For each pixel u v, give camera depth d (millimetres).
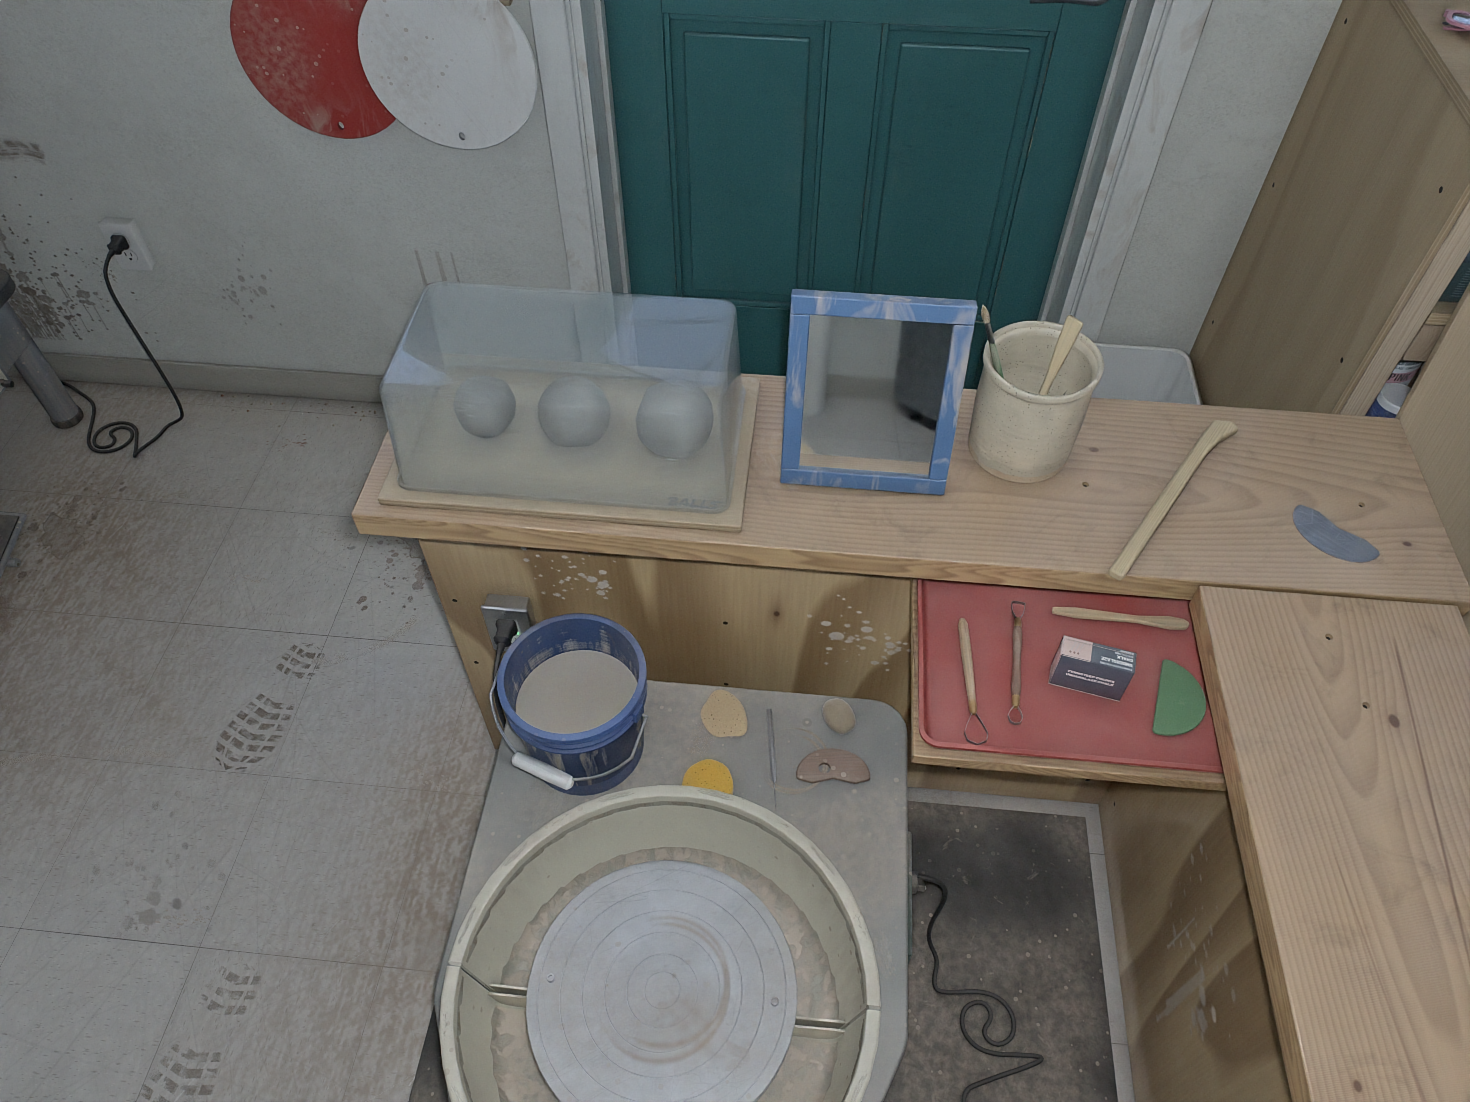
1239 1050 1244
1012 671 1283
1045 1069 1599
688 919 1246
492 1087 1198
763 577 1461
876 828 1434
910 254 2232
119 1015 1654
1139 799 1660
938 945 1715
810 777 1474
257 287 2296
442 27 1756
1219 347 2023
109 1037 1634
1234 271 1978
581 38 1801
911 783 1884
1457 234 1325
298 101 1900
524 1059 1245
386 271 2228
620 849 1380
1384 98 1485
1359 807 1042
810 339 1183
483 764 1927
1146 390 2228
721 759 1498
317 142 2006
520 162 1996
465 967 1211
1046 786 1843
